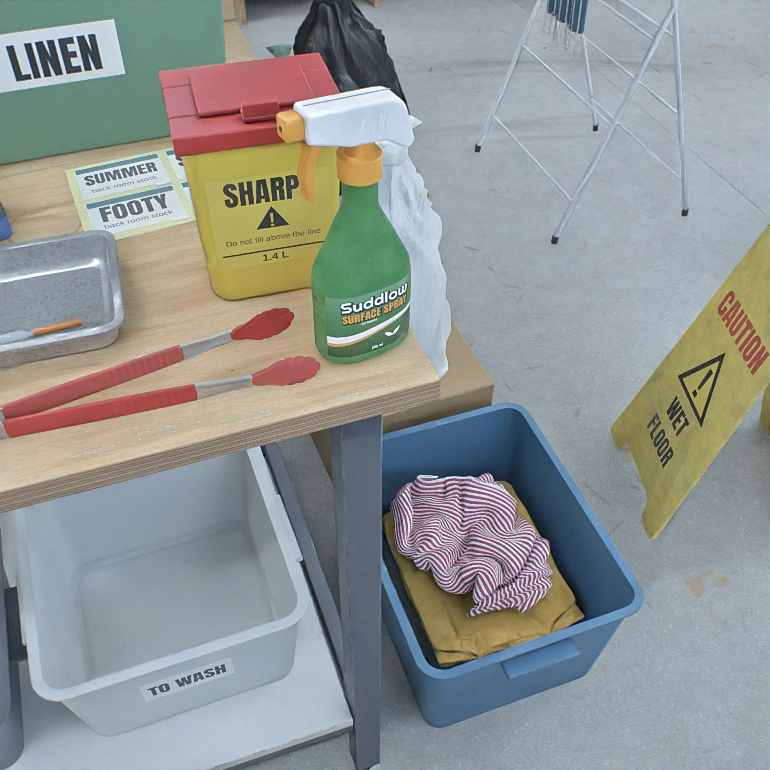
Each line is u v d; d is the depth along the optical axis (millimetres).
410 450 1533
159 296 763
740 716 1410
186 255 806
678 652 1492
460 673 1188
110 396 676
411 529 1419
